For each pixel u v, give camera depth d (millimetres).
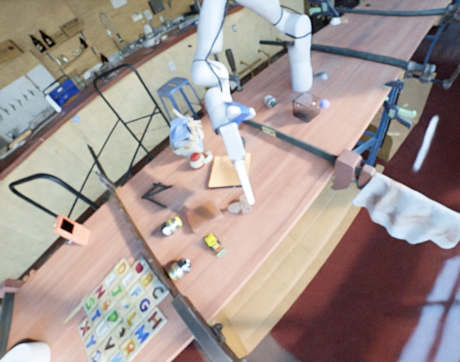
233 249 569
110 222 768
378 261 1283
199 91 2940
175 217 693
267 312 1312
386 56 930
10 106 2592
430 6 1178
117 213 786
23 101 2730
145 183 842
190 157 773
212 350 385
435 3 1184
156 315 504
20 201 1878
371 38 1084
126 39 3641
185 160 853
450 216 404
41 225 2151
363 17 1329
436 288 1055
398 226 548
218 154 816
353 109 757
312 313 1231
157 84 2461
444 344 907
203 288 526
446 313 972
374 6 1441
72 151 2102
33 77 2687
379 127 1188
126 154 2611
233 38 2868
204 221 617
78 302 591
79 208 2446
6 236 1894
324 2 1318
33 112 2902
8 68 2438
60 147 1987
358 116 728
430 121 1801
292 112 844
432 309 1003
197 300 510
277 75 1062
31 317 600
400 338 979
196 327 423
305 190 614
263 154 749
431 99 1966
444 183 1412
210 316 478
